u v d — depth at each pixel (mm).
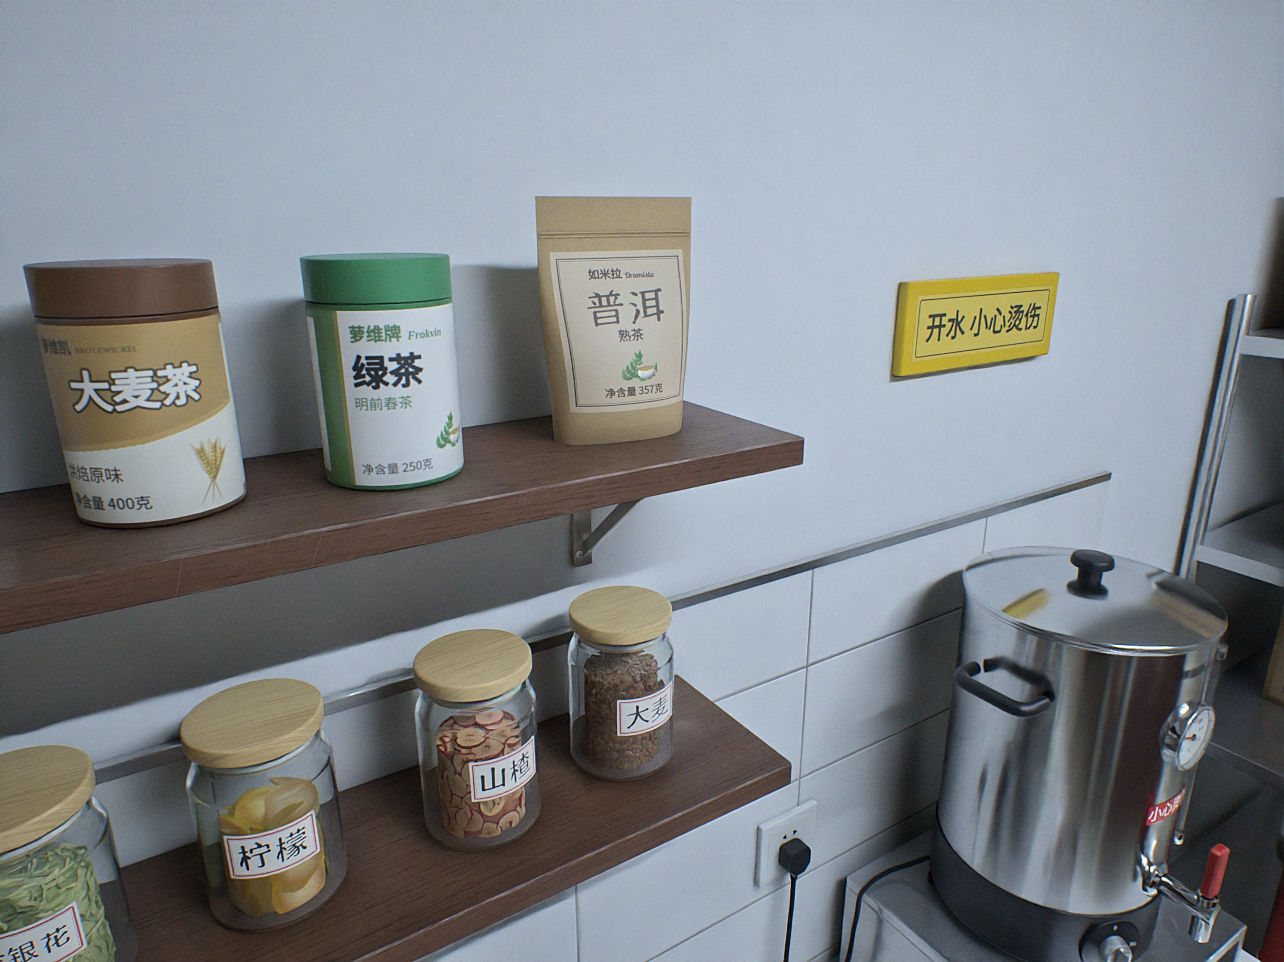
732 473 589
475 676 574
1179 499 1359
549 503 514
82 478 437
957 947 951
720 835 936
